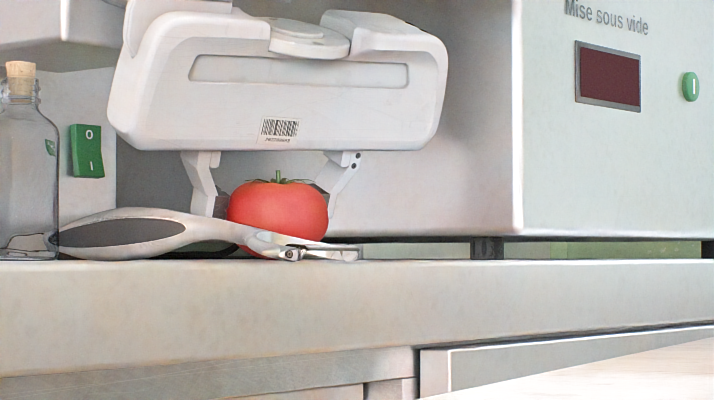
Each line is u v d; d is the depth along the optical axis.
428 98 0.848
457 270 0.717
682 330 0.912
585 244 1.967
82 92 0.929
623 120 0.965
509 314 0.753
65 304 0.521
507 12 0.871
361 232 0.937
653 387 0.286
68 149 0.919
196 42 0.754
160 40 0.744
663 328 0.913
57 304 0.518
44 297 0.514
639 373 0.321
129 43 0.750
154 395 0.583
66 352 0.521
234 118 0.784
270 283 0.608
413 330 0.687
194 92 0.765
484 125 0.879
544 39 0.888
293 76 0.798
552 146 0.892
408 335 0.684
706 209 1.063
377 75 0.829
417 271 0.690
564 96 0.905
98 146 0.930
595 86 0.932
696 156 1.052
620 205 0.959
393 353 0.709
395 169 0.920
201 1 0.764
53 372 0.518
